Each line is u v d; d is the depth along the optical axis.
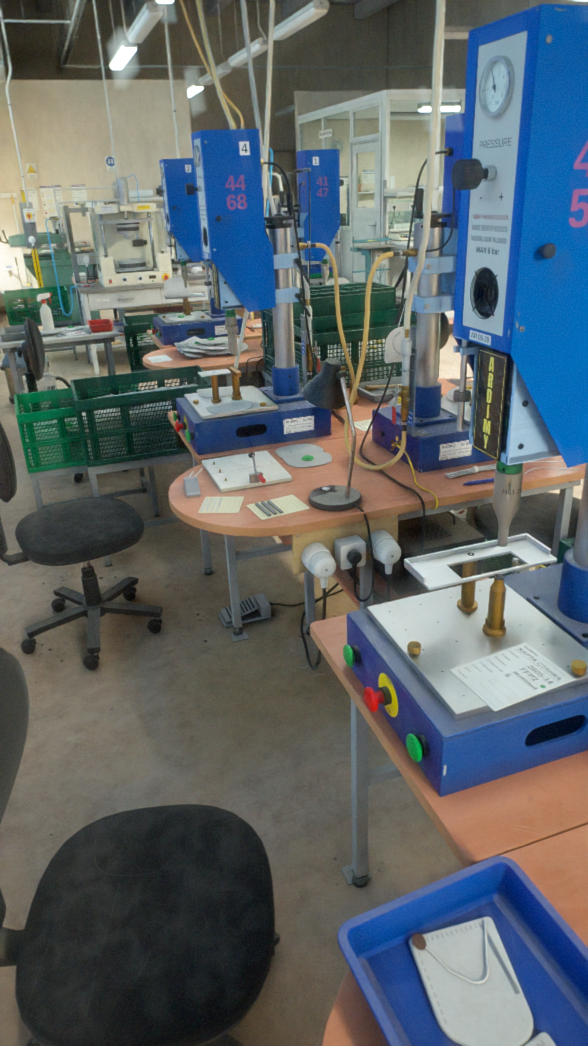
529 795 1.010
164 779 2.052
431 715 1.009
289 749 2.140
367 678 1.216
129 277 6.424
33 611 2.915
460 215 0.934
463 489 2.013
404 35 13.866
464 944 0.807
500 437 0.973
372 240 8.881
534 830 0.956
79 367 7.020
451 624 1.185
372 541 1.942
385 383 3.042
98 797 2.001
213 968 1.127
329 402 1.825
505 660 1.089
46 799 2.002
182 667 2.530
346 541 1.919
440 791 1.010
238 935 1.175
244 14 2.556
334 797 1.965
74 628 2.788
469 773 1.014
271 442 2.434
